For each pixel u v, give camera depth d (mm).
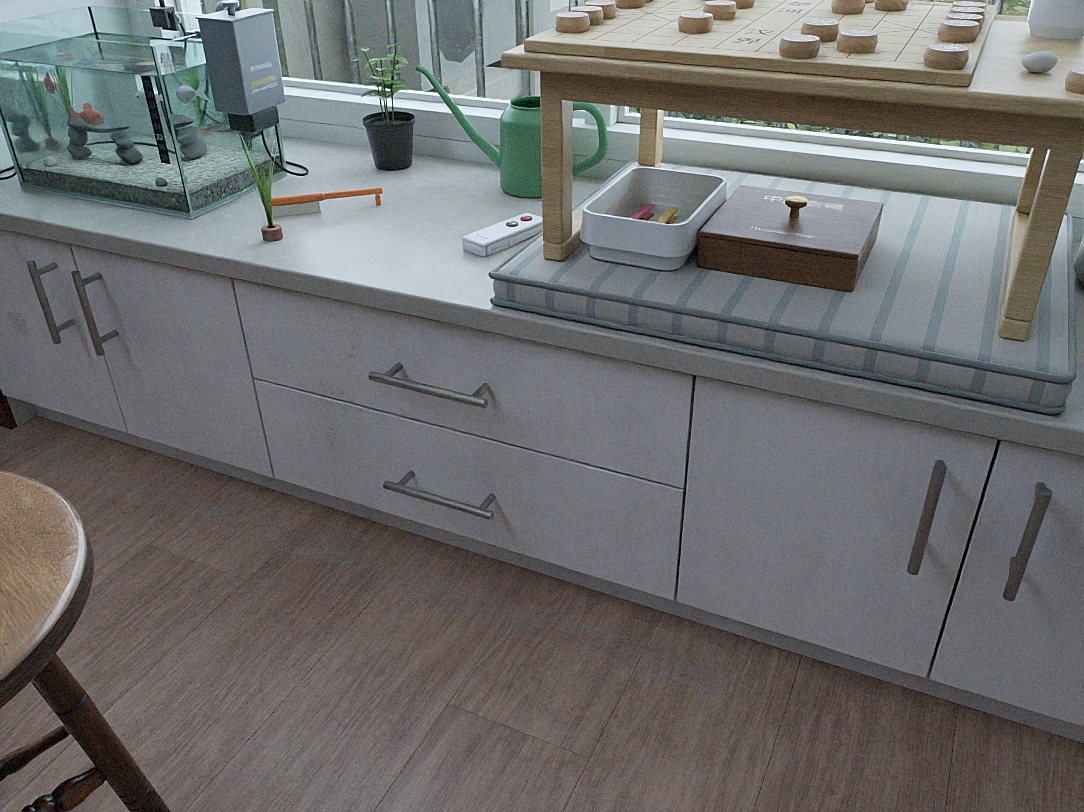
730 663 1201
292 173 1475
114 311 1404
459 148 1565
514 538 1268
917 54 851
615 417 1089
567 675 1189
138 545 1420
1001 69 847
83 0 1645
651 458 1096
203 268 1249
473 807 1030
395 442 1277
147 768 1079
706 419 1035
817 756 1079
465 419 1197
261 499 1513
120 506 1503
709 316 964
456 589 1327
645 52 894
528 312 1068
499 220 1322
